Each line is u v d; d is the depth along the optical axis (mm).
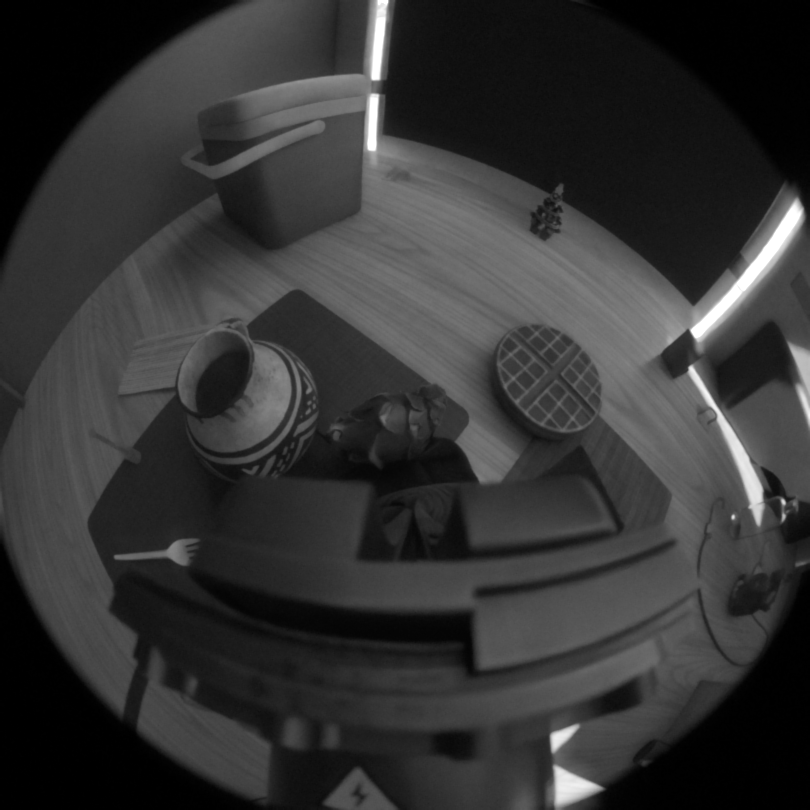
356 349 401
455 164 733
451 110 557
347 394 372
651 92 174
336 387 374
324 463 332
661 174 343
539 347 390
